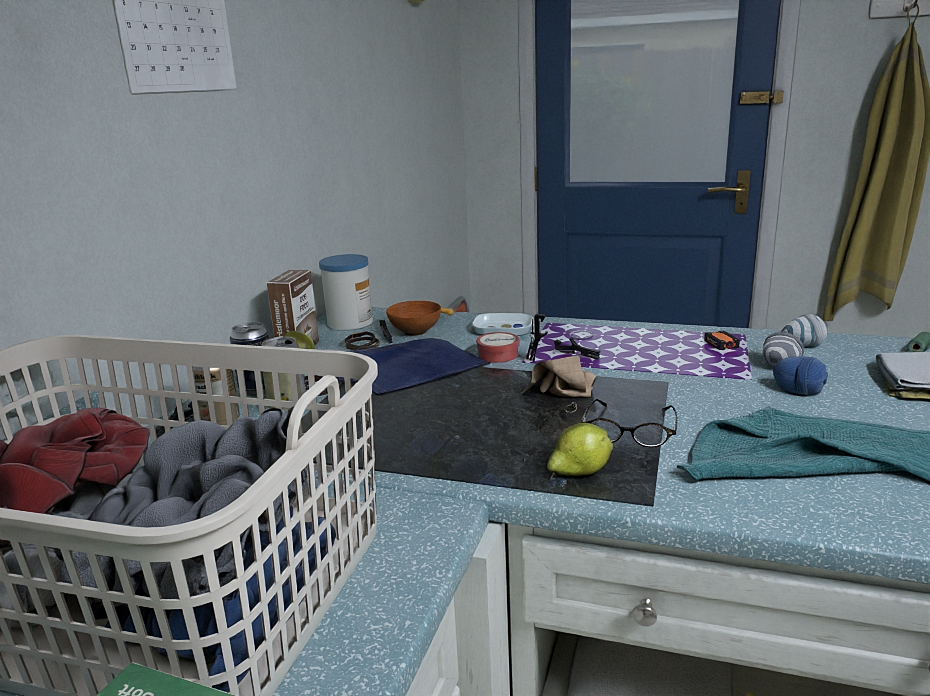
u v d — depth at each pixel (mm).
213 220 1343
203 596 554
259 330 1255
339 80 1769
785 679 1228
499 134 2676
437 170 2470
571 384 1193
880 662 856
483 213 2800
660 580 907
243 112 1409
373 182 1991
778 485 940
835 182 2400
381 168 2035
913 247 2398
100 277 1095
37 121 974
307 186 1657
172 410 1237
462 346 1474
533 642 1029
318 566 710
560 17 2489
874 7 2191
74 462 742
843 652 867
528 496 940
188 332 1296
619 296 2772
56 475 723
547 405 1188
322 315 1710
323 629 726
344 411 715
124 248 1137
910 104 2154
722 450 1024
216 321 1370
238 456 746
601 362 1358
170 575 611
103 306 1104
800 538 834
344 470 754
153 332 1211
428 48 2318
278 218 1551
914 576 802
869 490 921
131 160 1140
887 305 2426
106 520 706
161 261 1218
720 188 2467
